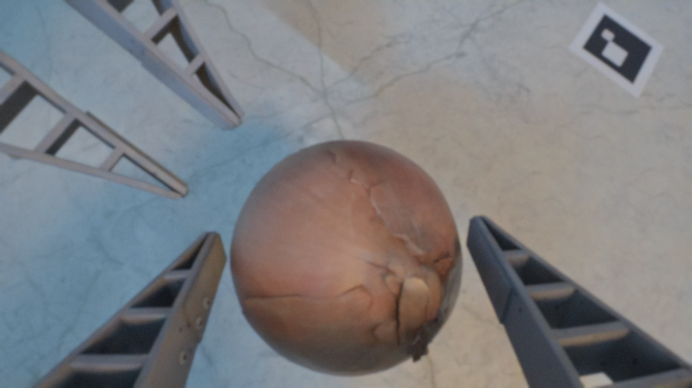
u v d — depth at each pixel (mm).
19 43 289
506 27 282
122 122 264
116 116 265
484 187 245
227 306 226
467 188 245
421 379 211
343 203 90
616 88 265
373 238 88
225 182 249
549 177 246
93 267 233
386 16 286
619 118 258
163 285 90
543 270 86
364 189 93
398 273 85
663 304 219
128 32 86
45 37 289
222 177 250
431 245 92
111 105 268
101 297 228
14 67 72
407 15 286
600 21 284
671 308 218
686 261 226
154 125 262
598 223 236
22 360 216
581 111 260
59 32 290
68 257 236
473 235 104
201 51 96
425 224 95
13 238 240
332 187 92
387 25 284
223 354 217
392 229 88
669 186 242
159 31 90
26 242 239
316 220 88
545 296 79
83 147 259
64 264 234
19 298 228
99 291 229
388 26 283
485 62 273
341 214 89
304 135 258
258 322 97
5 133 264
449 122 259
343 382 212
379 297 87
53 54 284
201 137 259
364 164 97
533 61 273
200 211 243
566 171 247
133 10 294
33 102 271
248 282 94
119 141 85
